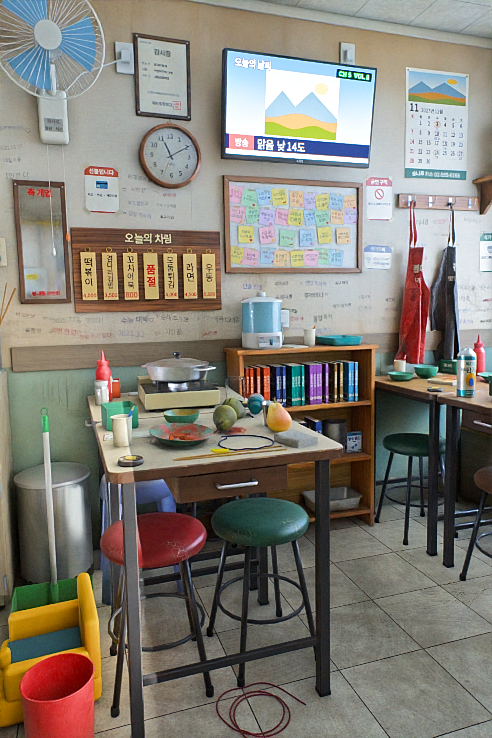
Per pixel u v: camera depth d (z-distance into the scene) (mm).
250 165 2486
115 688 1456
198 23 2349
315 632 1656
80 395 2350
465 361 2091
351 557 2325
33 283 2236
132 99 2295
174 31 2321
